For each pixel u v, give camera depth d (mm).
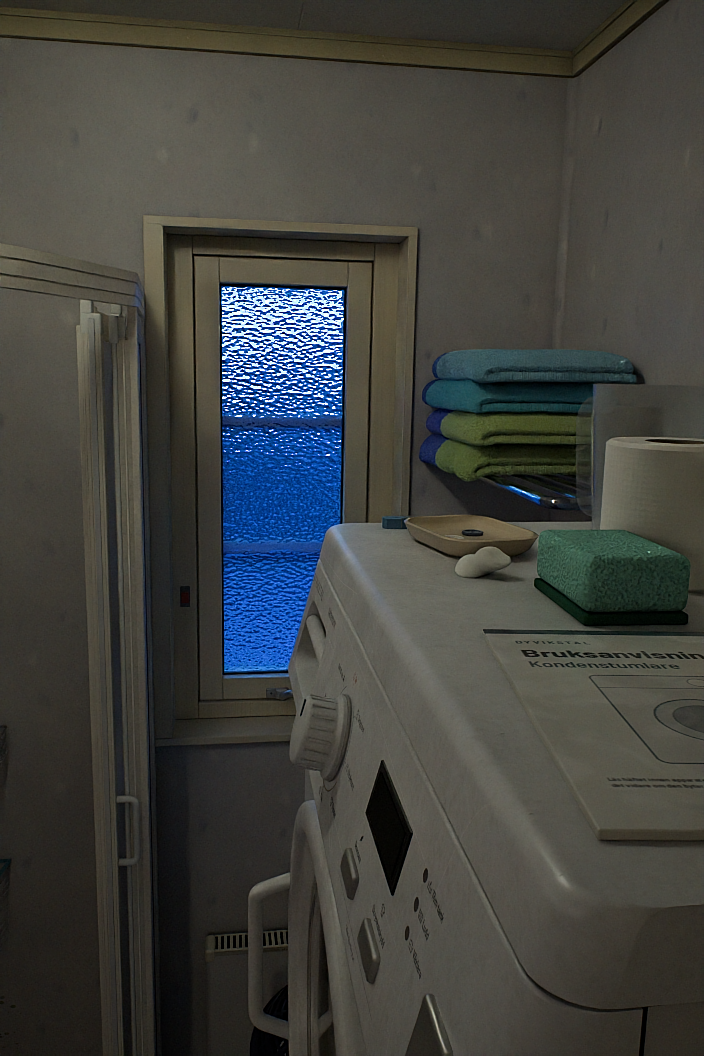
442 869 328
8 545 1779
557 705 364
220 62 1670
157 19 1625
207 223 1709
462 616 509
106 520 1385
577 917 238
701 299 1307
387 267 1874
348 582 636
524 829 276
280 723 1983
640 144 1496
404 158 1752
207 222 1709
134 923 1544
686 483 561
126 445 1395
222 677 2014
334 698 585
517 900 264
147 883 1547
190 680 1980
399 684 443
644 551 505
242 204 1723
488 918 281
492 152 1774
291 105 1703
